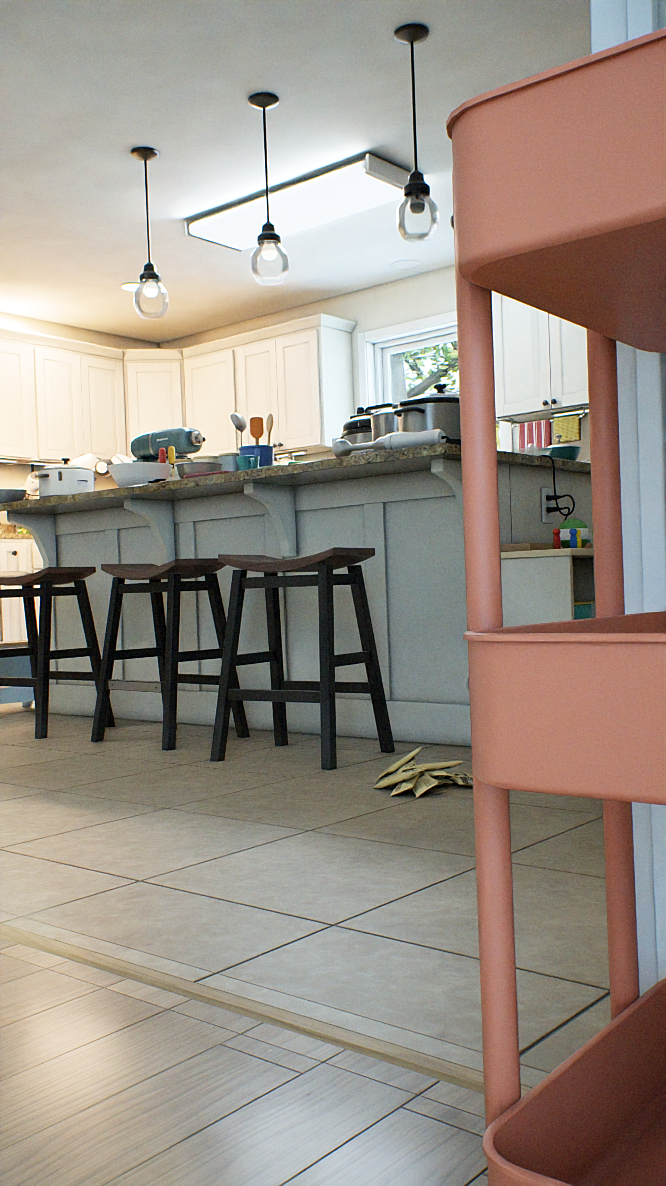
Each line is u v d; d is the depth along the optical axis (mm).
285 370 7005
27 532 7114
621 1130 760
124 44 3803
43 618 4018
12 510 4459
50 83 4070
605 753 541
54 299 6968
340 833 2246
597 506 805
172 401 7629
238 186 5142
